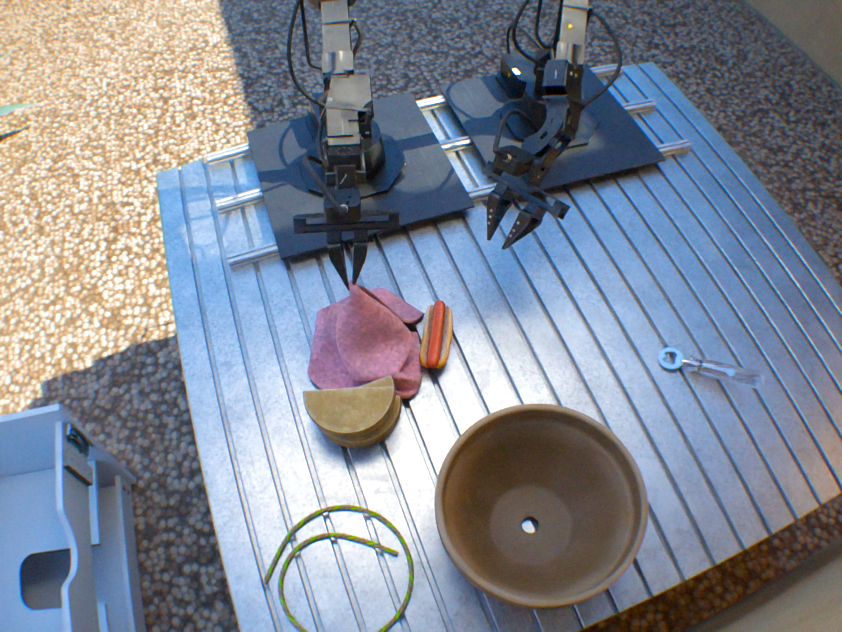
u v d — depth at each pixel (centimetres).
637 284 116.6
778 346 109.0
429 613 86.1
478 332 111.3
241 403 104.2
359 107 88.6
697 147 137.6
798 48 290.0
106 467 158.1
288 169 129.7
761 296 115.0
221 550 90.9
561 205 97.2
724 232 123.7
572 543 89.7
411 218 121.9
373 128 124.0
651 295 115.2
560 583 82.7
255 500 95.3
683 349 109.0
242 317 113.3
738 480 95.6
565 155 131.4
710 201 128.6
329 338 109.4
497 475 93.9
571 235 122.9
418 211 122.9
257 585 88.1
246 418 102.7
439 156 131.1
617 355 108.5
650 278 117.3
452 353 109.1
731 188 130.6
